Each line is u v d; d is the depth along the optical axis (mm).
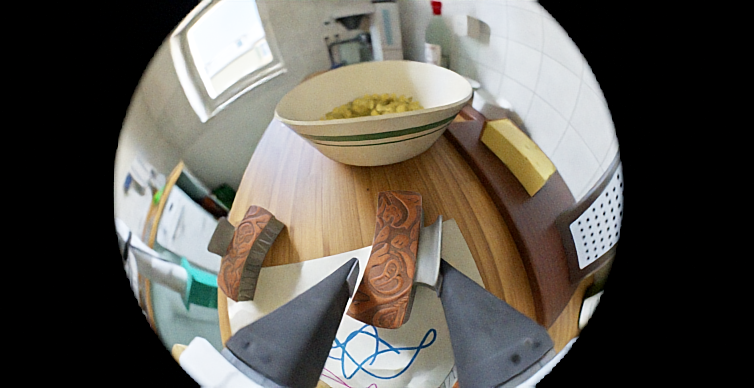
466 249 129
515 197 130
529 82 143
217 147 994
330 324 52
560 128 113
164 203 418
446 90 179
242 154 1155
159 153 513
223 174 1254
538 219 107
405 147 136
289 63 703
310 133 119
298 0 346
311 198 192
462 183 173
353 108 246
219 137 931
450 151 207
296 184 211
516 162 136
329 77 232
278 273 139
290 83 820
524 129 213
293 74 774
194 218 724
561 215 87
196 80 511
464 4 140
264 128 1034
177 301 275
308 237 162
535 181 113
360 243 151
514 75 172
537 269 80
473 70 293
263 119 971
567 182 123
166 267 129
